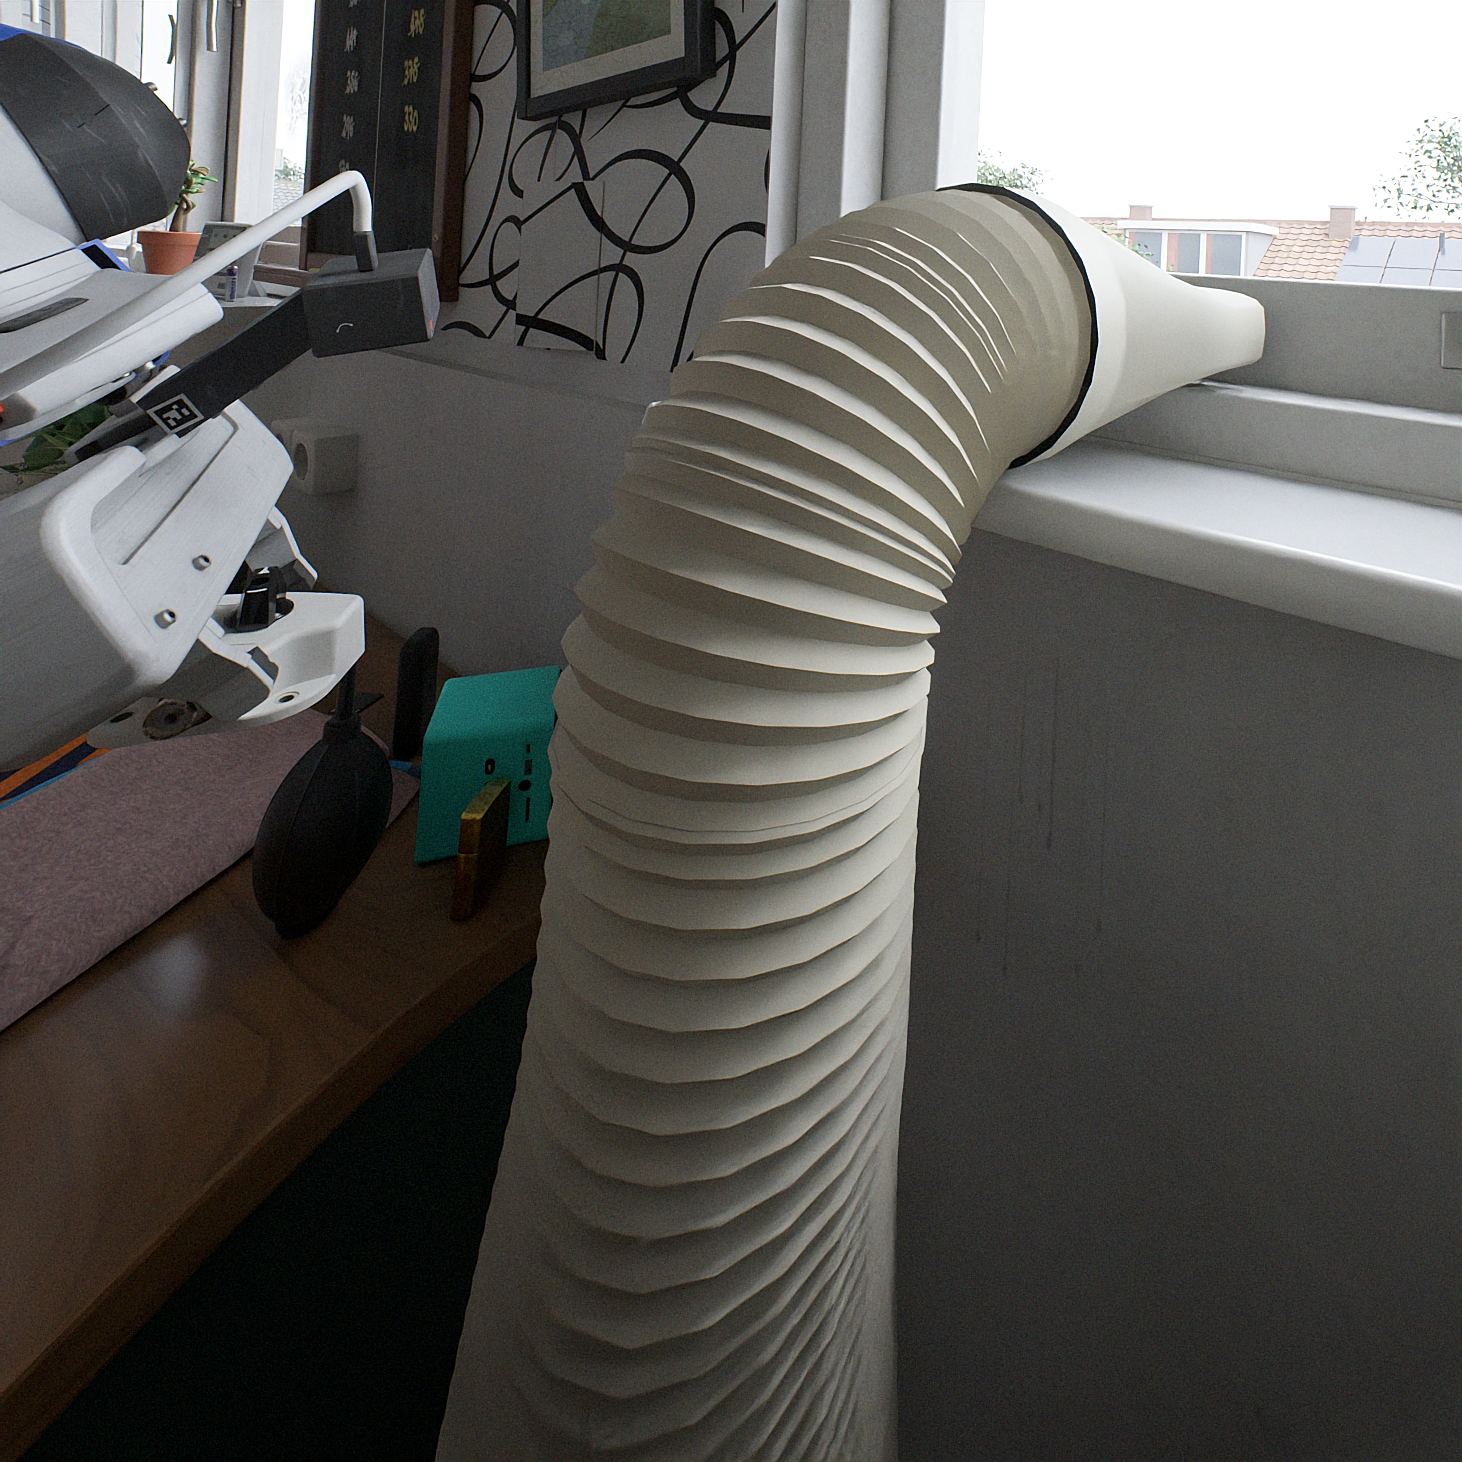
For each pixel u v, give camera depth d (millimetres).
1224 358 436
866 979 276
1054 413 378
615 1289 253
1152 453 482
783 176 647
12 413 315
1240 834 404
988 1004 478
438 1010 488
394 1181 498
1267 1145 399
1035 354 342
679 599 264
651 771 252
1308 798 388
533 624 753
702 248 674
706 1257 251
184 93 1522
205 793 610
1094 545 370
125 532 354
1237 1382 412
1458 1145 363
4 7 2555
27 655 312
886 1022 285
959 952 490
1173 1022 420
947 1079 492
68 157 427
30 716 315
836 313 306
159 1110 462
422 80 932
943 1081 494
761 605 259
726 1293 252
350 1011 480
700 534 269
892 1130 292
